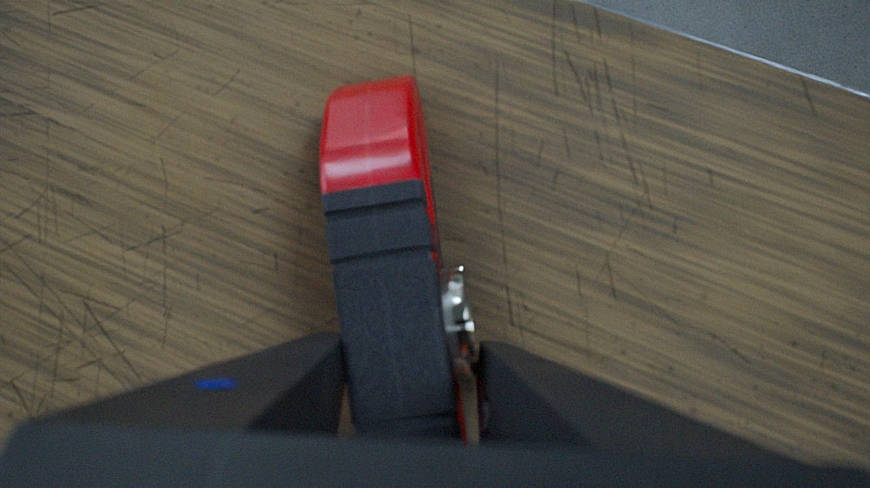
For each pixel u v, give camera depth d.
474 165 0.171
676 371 0.158
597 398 0.081
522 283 0.165
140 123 0.182
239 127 0.179
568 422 0.066
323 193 0.135
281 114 0.178
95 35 0.188
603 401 0.079
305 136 0.177
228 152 0.178
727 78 0.167
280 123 0.178
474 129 0.172
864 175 0.160
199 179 0.178
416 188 0.132
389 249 0.132
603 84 0.170
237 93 0.181
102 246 0.178
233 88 0.181
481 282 0.166
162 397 0.066
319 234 0.172
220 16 0.185
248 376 0.082
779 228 0.161
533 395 0.085
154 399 0.065
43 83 0.187
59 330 0.176
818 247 0.159
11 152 0.185
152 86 0.184
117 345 0.174
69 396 0.173
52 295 0.178
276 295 0.171
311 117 0.177
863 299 0.156
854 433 0.152
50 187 0.182
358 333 0.132
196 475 0.050
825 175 0.161
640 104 0.169
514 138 0.171
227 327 0.171
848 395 0.154
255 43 0.182
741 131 0.165
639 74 0.170
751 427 0.155
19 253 0.180
